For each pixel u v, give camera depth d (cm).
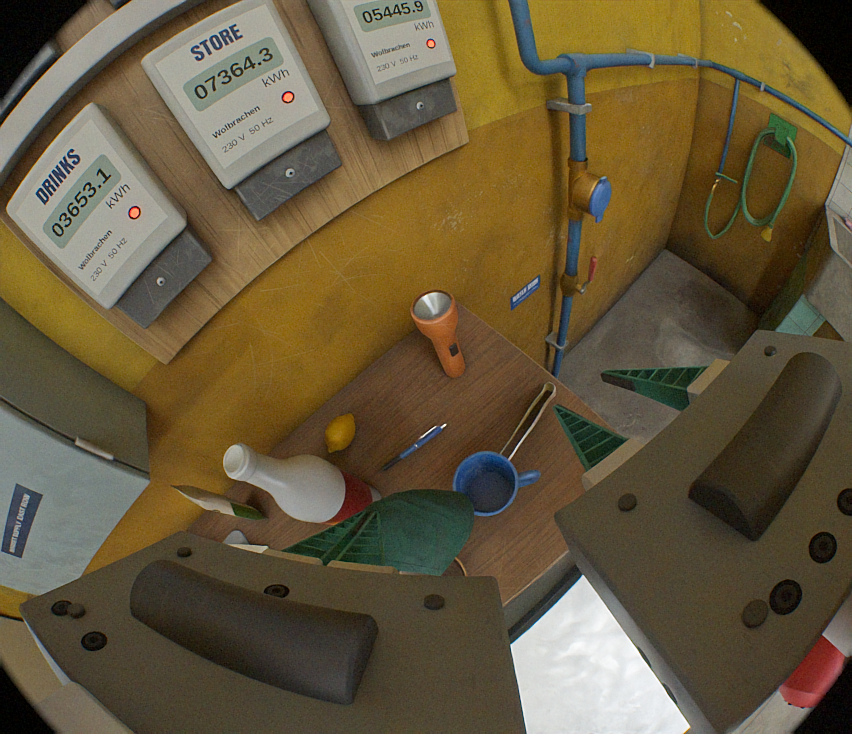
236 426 49.7
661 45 38.4
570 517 8.8
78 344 23.4
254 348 43.2
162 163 19.3
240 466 24.6
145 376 33.0
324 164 27.5
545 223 66.2
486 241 59.0
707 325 121.9
